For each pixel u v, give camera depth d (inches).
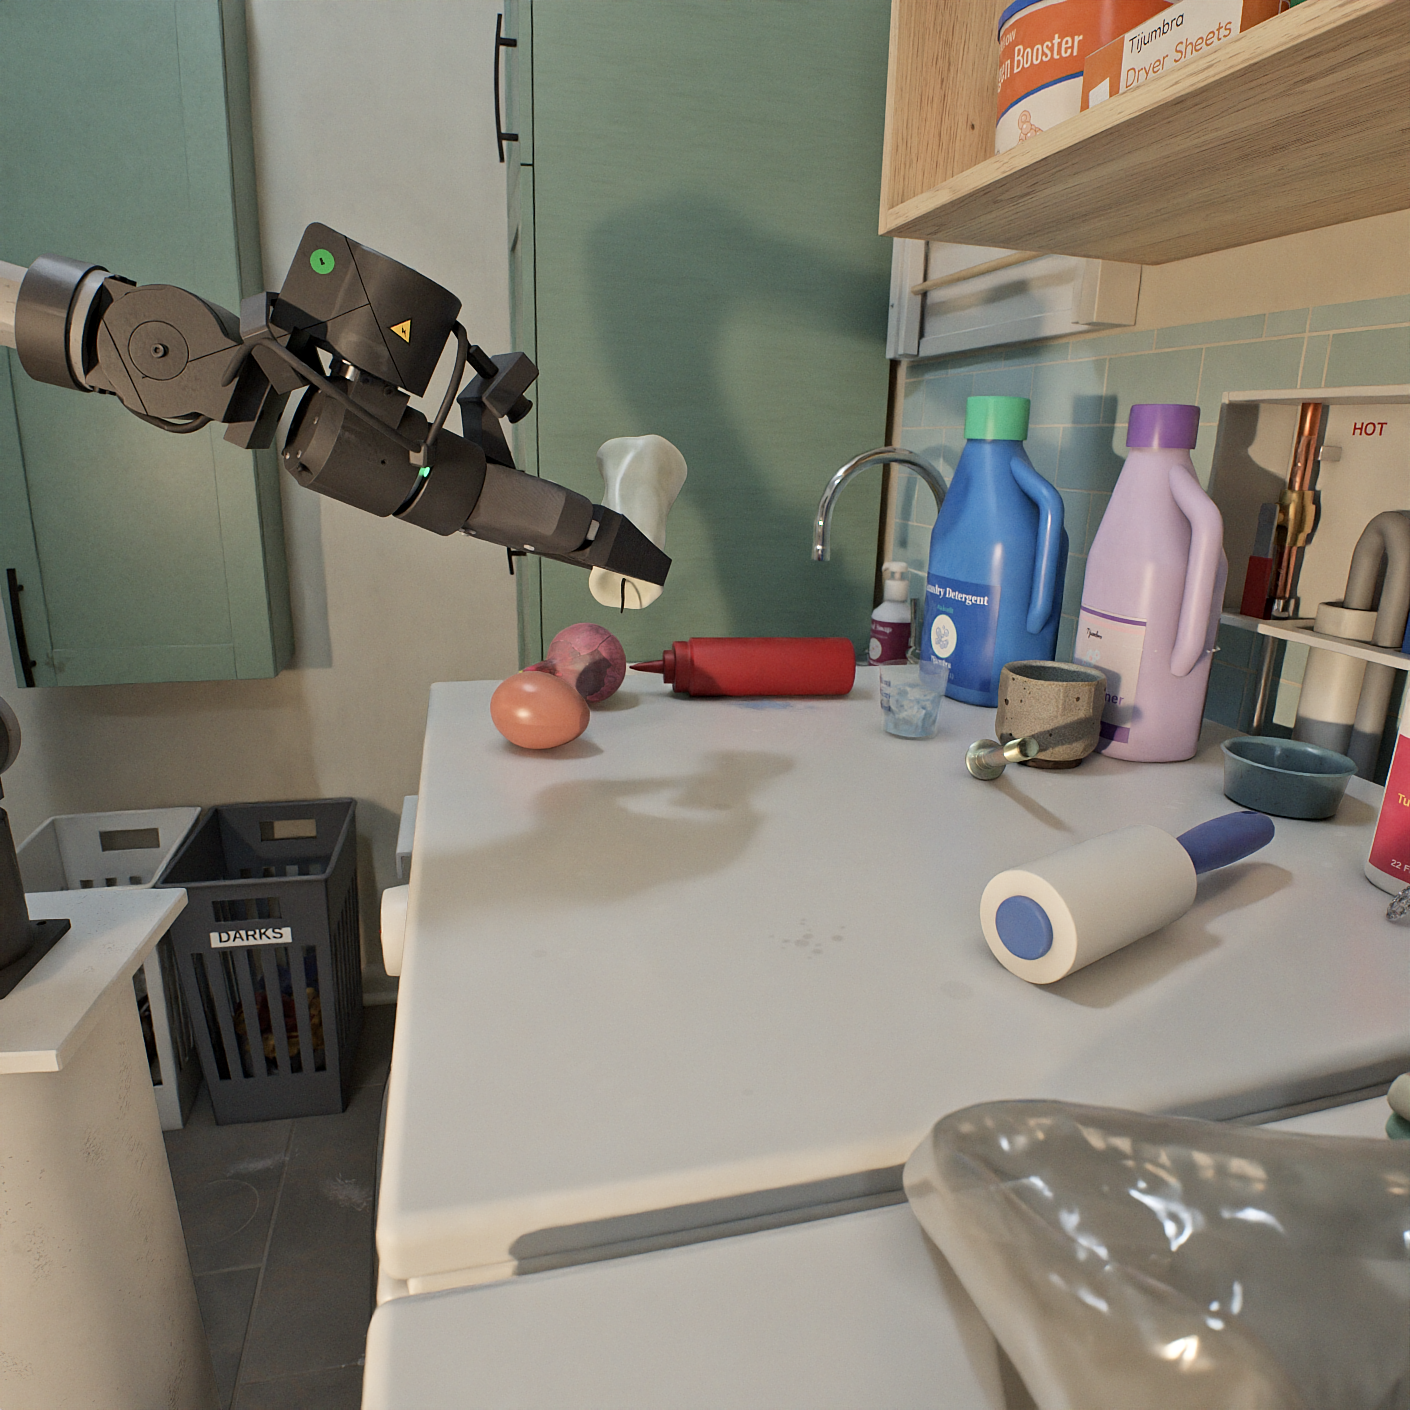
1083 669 28.26
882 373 61.15
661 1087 13.38
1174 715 27.72
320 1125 65.95
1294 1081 14.12
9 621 58.73
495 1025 14.70
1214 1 21.93
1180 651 26.79
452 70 63.60
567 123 52.35
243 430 16.97
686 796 24.60
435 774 25.70
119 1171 20.26
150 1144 21.45
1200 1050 14.42
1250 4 21.15
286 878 60.36
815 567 63.76
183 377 16.11
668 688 35.42
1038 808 24.37
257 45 60.24
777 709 32.97
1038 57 29.21
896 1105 13.11
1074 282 41.01
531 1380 8.99
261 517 61.70
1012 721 27.34
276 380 16.62
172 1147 63.08
